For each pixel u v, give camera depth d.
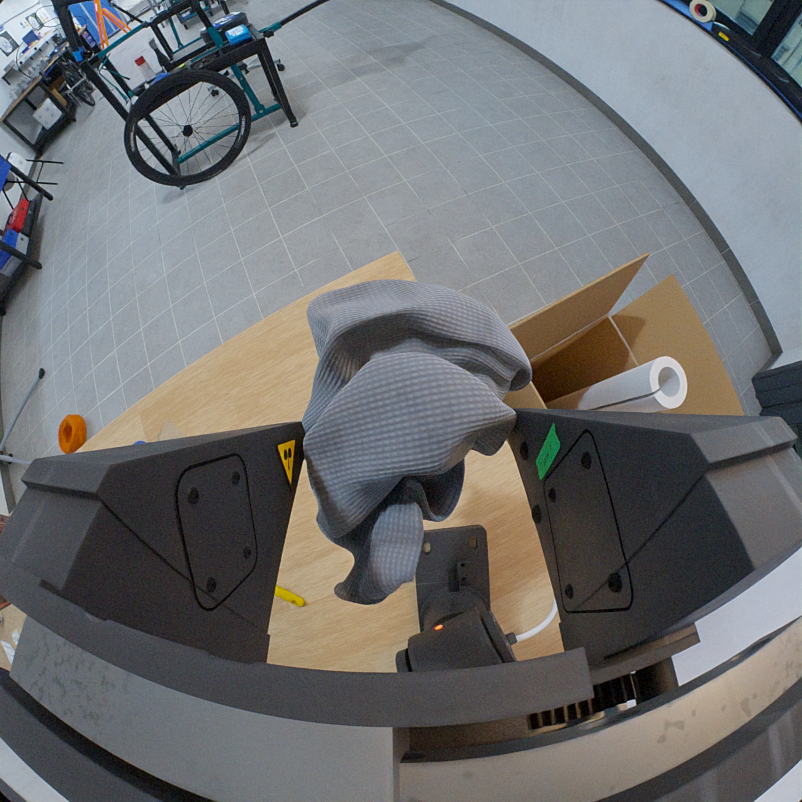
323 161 1.434
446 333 0.109
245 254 1.368
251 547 0.075
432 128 1.444
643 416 0.058
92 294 1.409
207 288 1.353
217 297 1.343
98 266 1.439
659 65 0.877
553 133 1.423
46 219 1.604
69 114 1.751
